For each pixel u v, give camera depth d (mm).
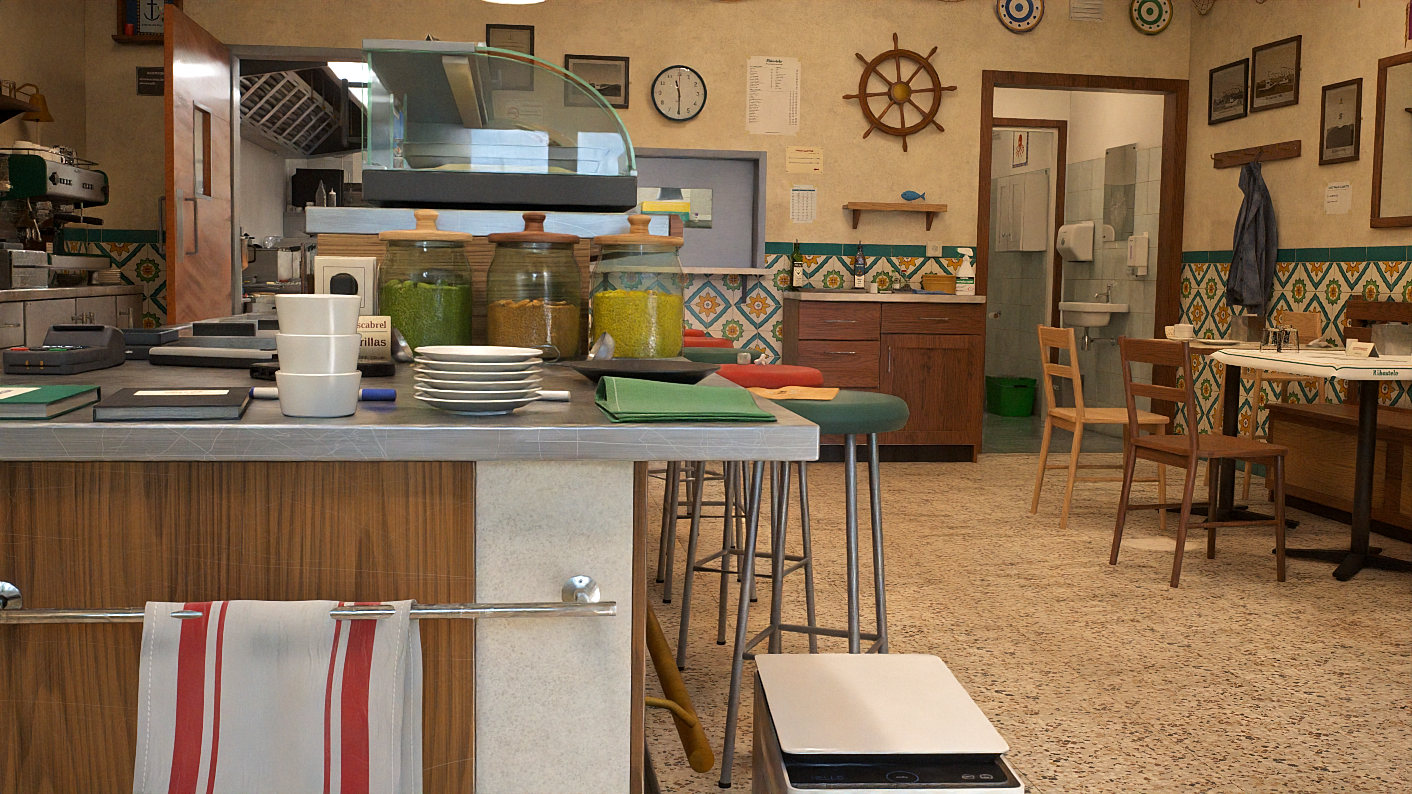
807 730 1501
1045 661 3415
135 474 1020
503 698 1086
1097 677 3282
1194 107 7449
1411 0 5591
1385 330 4724
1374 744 2814
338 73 8154
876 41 7239
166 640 978
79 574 1021
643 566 1094
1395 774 2639
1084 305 8208
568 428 1054
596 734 1100
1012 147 10209
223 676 982
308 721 987
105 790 1038
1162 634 3693
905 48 7265
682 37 7089
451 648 1067
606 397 1207
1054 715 2989
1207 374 7304
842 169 7275
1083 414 5213
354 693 1007
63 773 1032
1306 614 3936
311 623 988
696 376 1425
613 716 1101
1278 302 6616
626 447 1062
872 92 7261
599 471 1081
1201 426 7366
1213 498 4678
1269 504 5917
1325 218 6224
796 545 4851
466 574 1063
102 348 1526
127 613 975
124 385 1326
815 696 1624
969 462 7137
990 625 3766
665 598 3966
